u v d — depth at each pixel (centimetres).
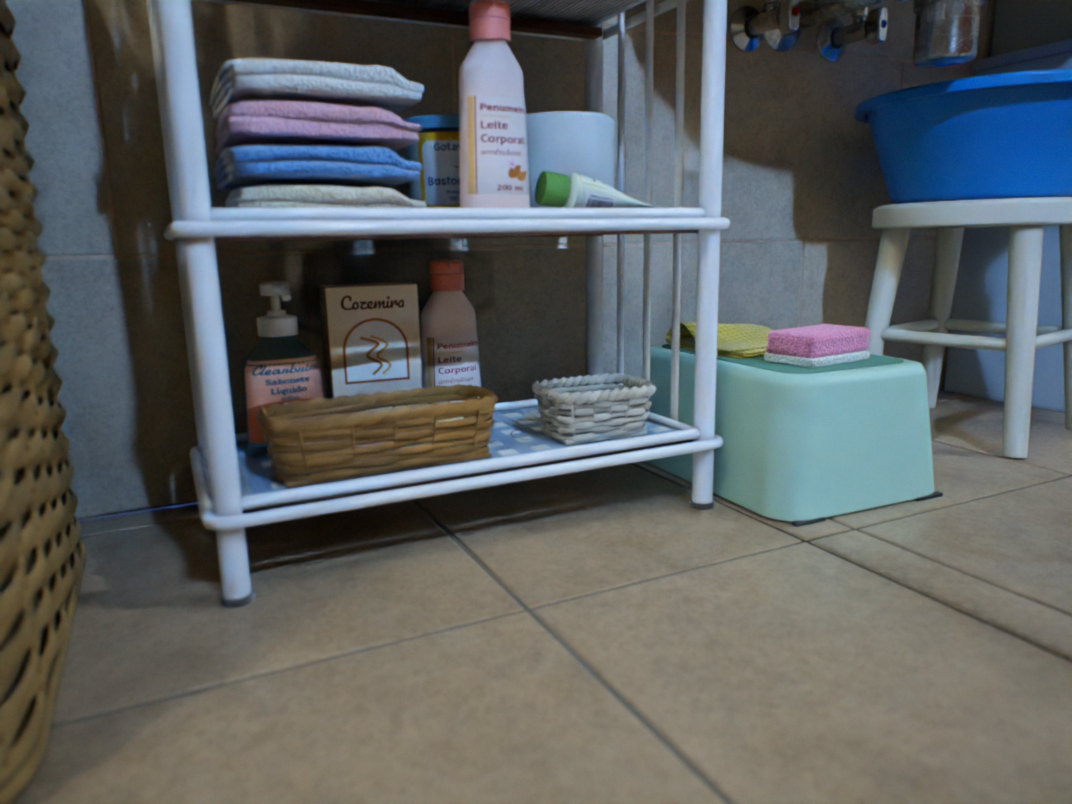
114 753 41.0
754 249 107.4
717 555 64.9
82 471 75.8
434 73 83.8
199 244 51.9
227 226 51.7
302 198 57.7
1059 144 85.0
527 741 41.3
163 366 77.3
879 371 73.8
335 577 62.1
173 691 46.6
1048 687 45.2
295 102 56.4
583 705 44.4
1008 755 39.4
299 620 55.1
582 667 48.3
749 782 37.9
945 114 87.9
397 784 38.2
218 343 53.7
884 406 74.1
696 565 63.1
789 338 76.1
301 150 56.6
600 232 67.1
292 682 47.3
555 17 80.6
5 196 44.4
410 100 60.3
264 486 62.1
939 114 88.4
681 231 70.8
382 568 63.7
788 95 105.2
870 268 117.9
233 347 79.8
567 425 71.6
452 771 39.1
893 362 76.9
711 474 75.5
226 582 57.0
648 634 52.2
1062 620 52.9
